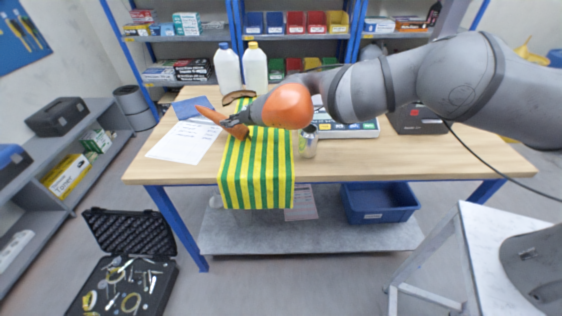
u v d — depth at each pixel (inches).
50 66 70.59
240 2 81.11
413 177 29.72
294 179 29.24
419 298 49.89
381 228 53.02
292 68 91.85
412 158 31.34
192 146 33.66
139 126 95.32
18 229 58.97
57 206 61.56
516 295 20.99
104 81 92.20
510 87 12.37
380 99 18.39
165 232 48.57
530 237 21.99
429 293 45.76
